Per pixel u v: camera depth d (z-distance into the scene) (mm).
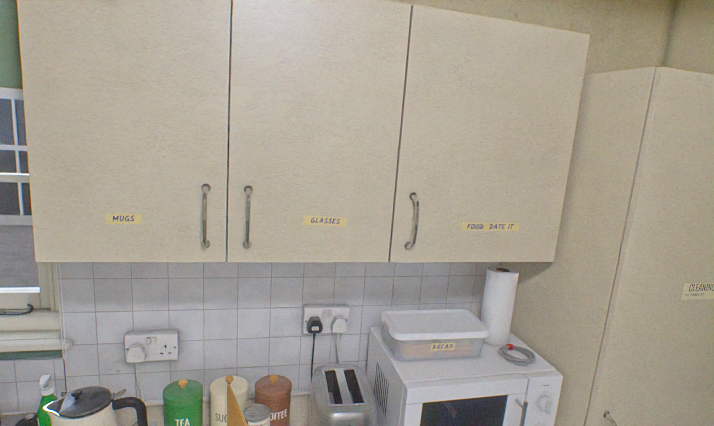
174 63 936
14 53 1061
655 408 1220
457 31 1074
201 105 968
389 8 1022
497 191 1197
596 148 1167
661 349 1175
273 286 1403
